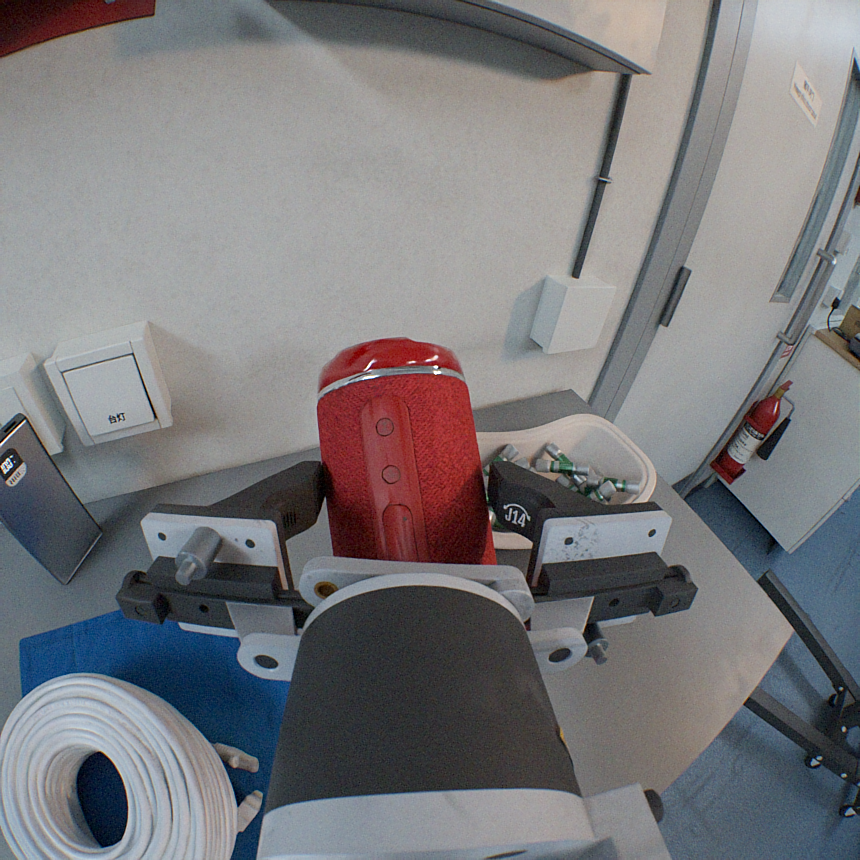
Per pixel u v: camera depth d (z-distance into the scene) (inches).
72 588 9.76
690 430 41.00
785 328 38.48
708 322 26.61
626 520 4.25
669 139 13.90
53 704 5.50
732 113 13.36
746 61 11.19
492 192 12.85
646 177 14.99
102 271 8.67
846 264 39.56
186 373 12.16
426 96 9.63
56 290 8.13
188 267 10.04
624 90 11.19
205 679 8.98
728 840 22.91
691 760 8.16
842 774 22.18
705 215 18.40
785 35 10.58
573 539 4.26
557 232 15.24
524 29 7.76
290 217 10.59
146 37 5.24
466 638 2.54
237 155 8.65
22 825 2.88
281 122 8.57
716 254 21.35
